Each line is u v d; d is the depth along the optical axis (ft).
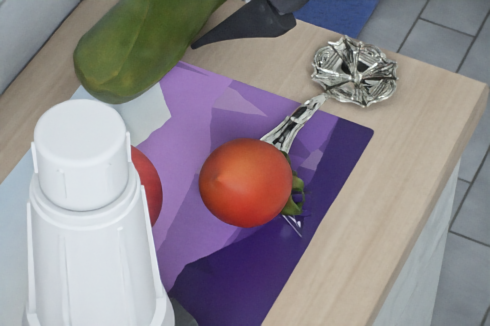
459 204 6.933
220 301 3.006
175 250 3.097
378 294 3.033
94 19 3.595
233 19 3.366
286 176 3.028
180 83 3.440
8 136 3.321
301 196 3.180
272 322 2.975
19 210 3.167
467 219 6.867
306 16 7.781
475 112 3.402
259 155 2.995
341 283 3.045
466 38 7.730
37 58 3.498
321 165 3.268
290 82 3.451
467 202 6.939
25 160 3.268
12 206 3.174
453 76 3.473
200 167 3.259
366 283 3.046
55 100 3.402
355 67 3.461
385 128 3.352
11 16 3.343
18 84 3.437
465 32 7.762
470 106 3.405
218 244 3.108
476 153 7.158
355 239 3.127
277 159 3.021
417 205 3.194
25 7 3.393
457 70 7.569
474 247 6.751
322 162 3.274
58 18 3.575
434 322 6.455
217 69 3.478
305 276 3.057
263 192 2.975
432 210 3.281
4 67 3.397
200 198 3.196
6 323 2.959
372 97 3.392
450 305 6.520
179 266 3.068
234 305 3.000
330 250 3.105
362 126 3.352
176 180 3.232
